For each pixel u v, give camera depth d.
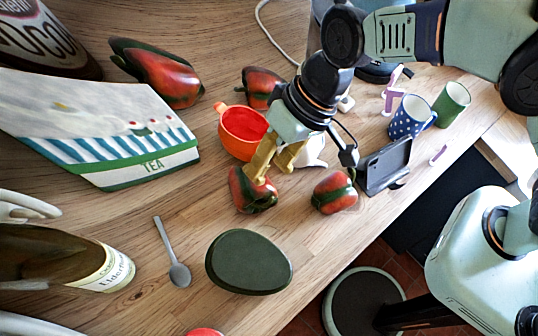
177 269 0.452
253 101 0.552
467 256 0.463
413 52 0.277
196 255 0.470
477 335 1.735
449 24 0.253
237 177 0.473
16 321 0.369
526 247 0.459
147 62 0.463
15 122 0.393
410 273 1.683
